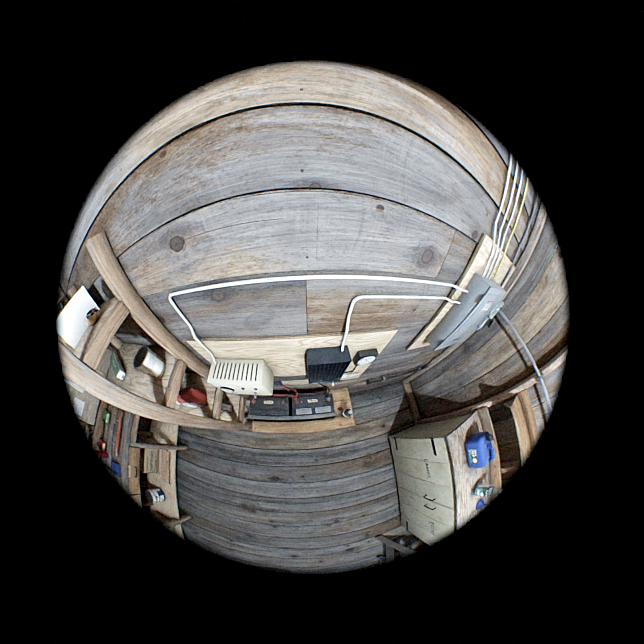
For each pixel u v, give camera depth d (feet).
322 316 1.316
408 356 2.588
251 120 0.195
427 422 3.006
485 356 1.681
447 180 0.380
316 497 2.075
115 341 1.098
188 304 1.014
